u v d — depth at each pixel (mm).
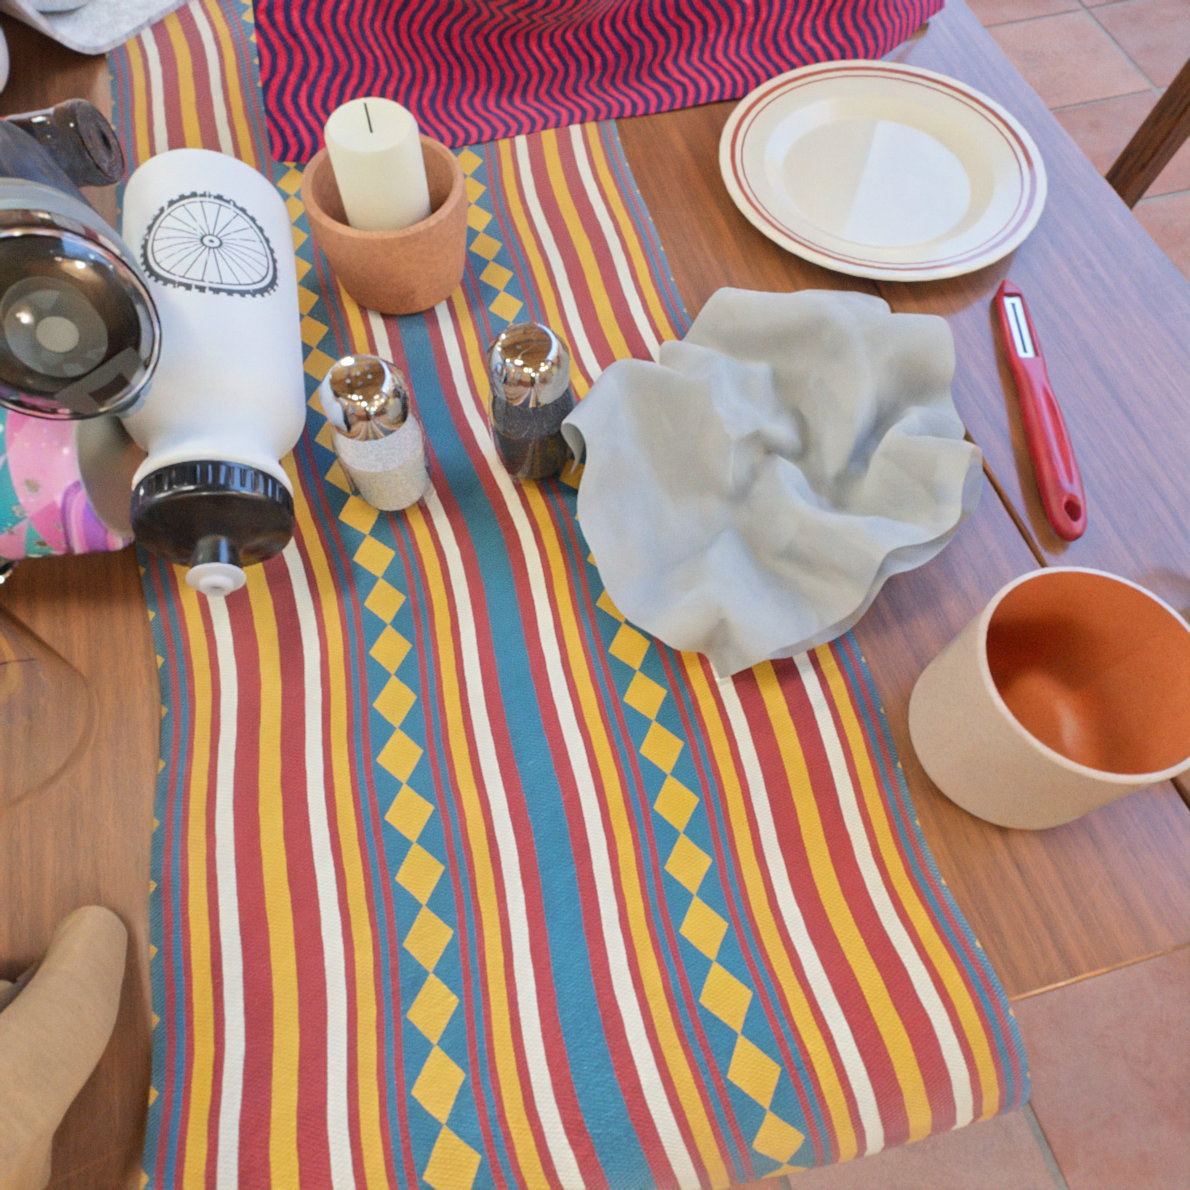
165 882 338
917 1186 933
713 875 342
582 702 375
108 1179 297
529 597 398
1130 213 524
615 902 336
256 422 357
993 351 473
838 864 345
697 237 509
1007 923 339
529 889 339
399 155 408
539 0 500
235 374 349
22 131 432
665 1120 301
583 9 517
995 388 461
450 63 543
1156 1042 1001
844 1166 939
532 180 526
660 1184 302
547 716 372
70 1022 283
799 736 370
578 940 329
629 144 545
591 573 405
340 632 388
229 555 338
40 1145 263
